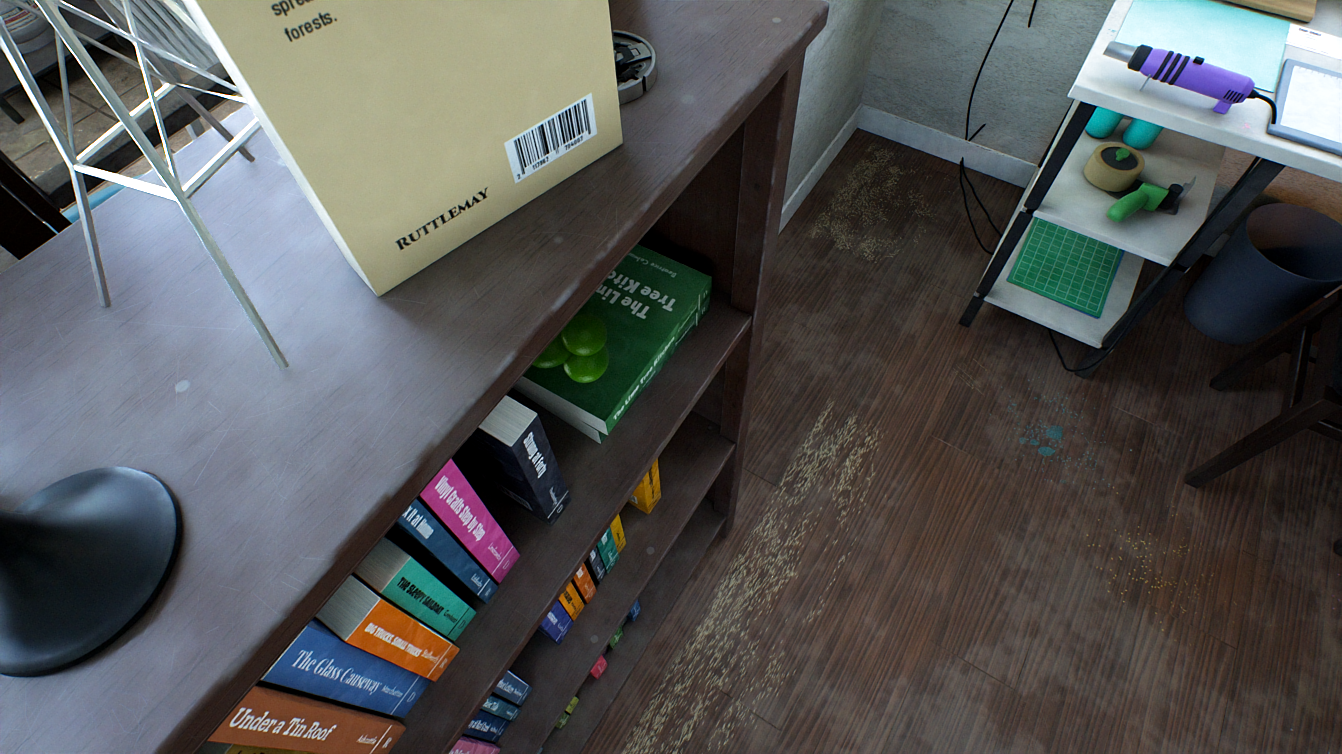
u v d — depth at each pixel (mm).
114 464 337
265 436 342
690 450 1124
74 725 273
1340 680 1329
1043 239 1793
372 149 326
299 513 319
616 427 755
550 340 390
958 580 1469
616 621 983
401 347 368
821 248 1994
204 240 321
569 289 385
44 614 282
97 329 384
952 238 1995
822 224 2045
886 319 1848
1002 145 2042
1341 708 1302
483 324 374
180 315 387
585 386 716
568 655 960
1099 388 1706
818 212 2073
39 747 269
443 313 379
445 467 484
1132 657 1370
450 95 336
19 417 354
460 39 321
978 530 1526
